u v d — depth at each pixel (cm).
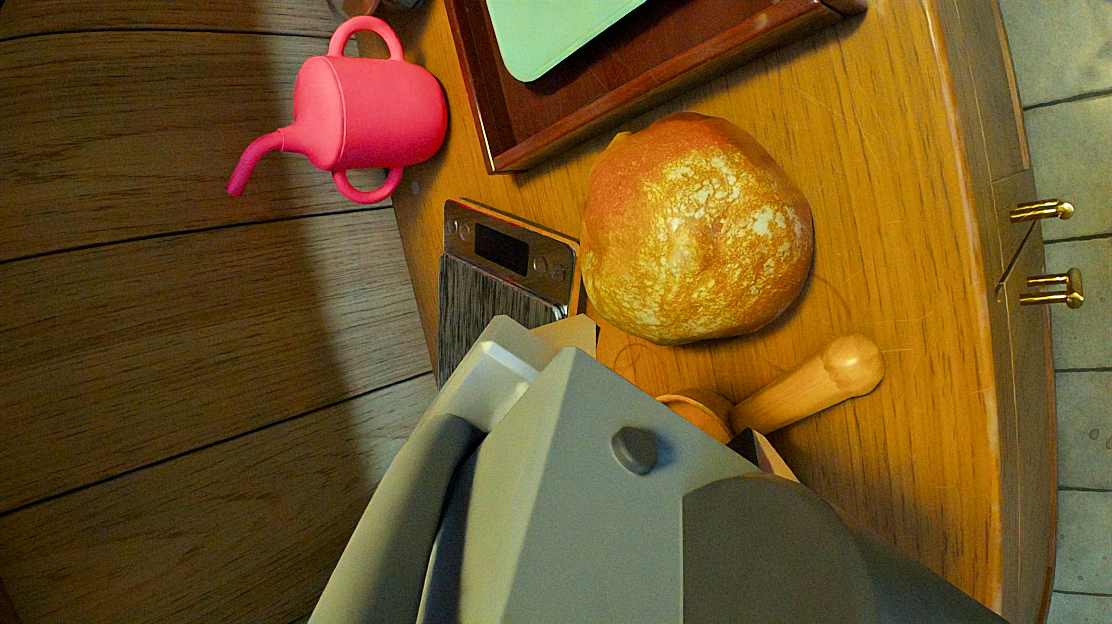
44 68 28.6
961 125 17.3
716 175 19.4
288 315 38.7
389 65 33.4
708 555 5.5
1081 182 68.6
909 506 21.1
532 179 32.4
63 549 28.1
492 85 31.0
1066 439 76.3
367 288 43.0
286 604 36.9
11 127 27.4
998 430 18.5
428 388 46.0
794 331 23.2
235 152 36.8
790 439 24.4
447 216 36.8
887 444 21.3
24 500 27.0
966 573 19.9
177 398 33.5
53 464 28.3
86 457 29.6
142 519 31.4
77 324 29.9
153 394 32.5
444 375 40.9
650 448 6.7
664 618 5.1
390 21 39.3
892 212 19.4
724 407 24.5
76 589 28.3
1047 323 64.9
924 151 18.1
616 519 5.7
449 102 36.4
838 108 19.8
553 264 30.6
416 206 42.3
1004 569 19.4
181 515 33.0
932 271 18.9
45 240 28.8
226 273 36.1
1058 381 75.9
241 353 36.4
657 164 20.1
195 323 34.5
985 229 18.8
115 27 31.6
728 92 22.8
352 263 42.3
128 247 32.0
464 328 37.5
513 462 6.2
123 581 30.2
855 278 20.9
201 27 35.4
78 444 29.4
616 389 7.5
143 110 32.8
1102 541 73.7
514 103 31.0
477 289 35.3
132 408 31.6
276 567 36.7
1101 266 68.9
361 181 43.2
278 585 36.7
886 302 20.2
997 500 18.7
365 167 35.0
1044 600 63.4
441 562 6.4
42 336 28.5
